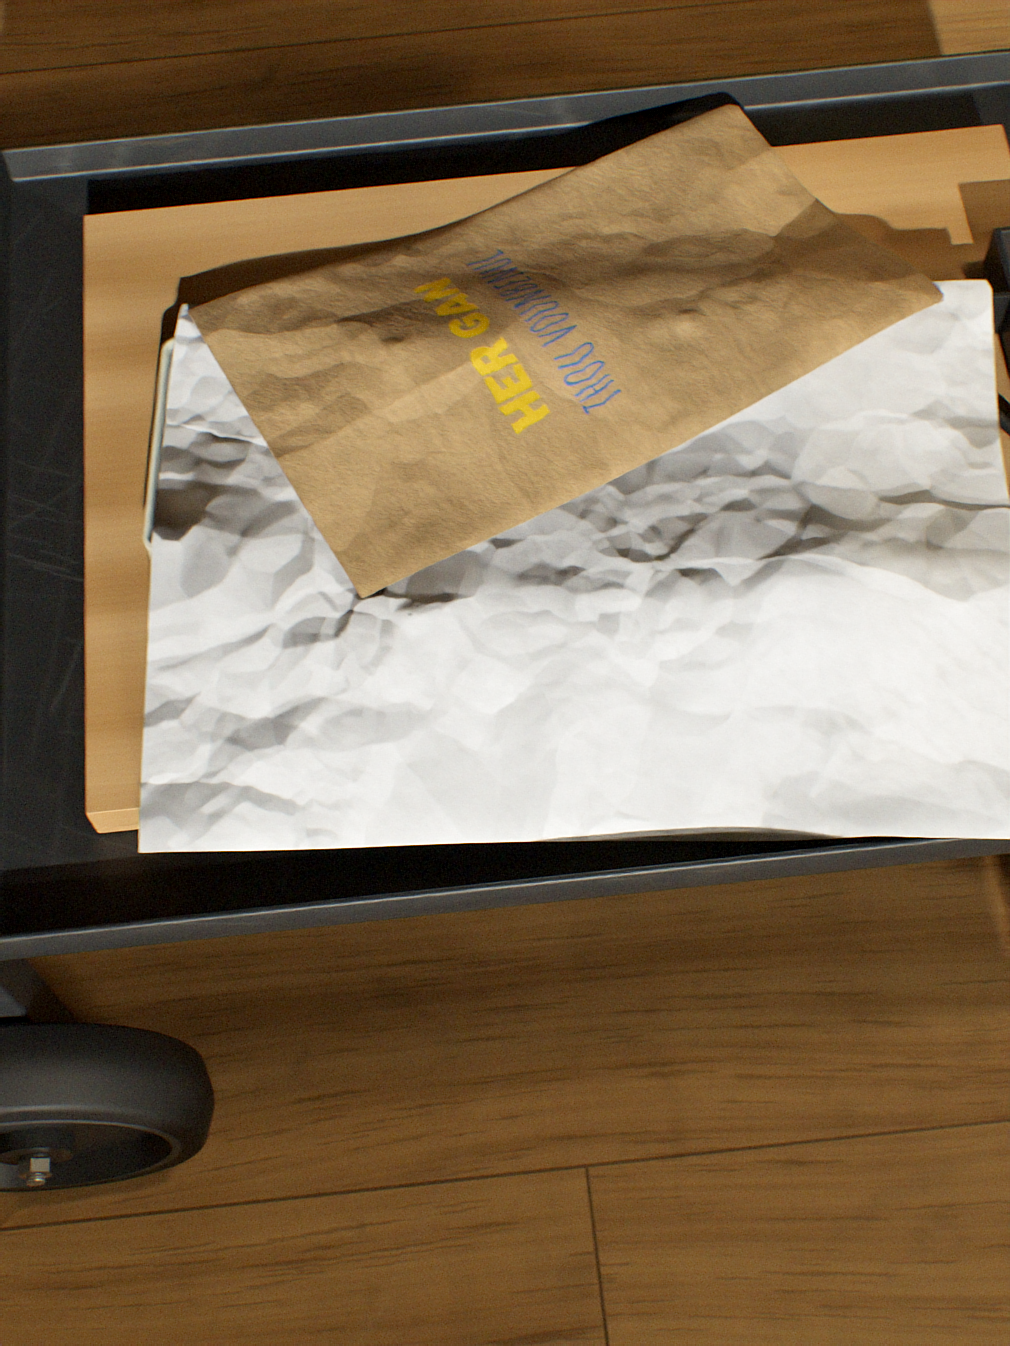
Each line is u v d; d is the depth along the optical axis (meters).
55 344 0.815
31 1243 0.846
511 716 0.697
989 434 0.738
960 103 0.859
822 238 0.788
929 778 0.691
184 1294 0.835
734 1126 0.861
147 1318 0.831
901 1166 0.851
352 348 0.755
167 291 0.799
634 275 0.774
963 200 0.808
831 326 0.746
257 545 0.724
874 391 0.744
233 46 1.158
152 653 0.714
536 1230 0.843
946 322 0.751
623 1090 0.869
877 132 0.853
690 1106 0.865
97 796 0.698
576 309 0.758
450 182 0.821
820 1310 0.824
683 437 0.736
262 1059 0.880
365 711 0.698
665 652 0.696
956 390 0.744
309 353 0.758
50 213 0.846
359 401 0.744
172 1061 0.768
